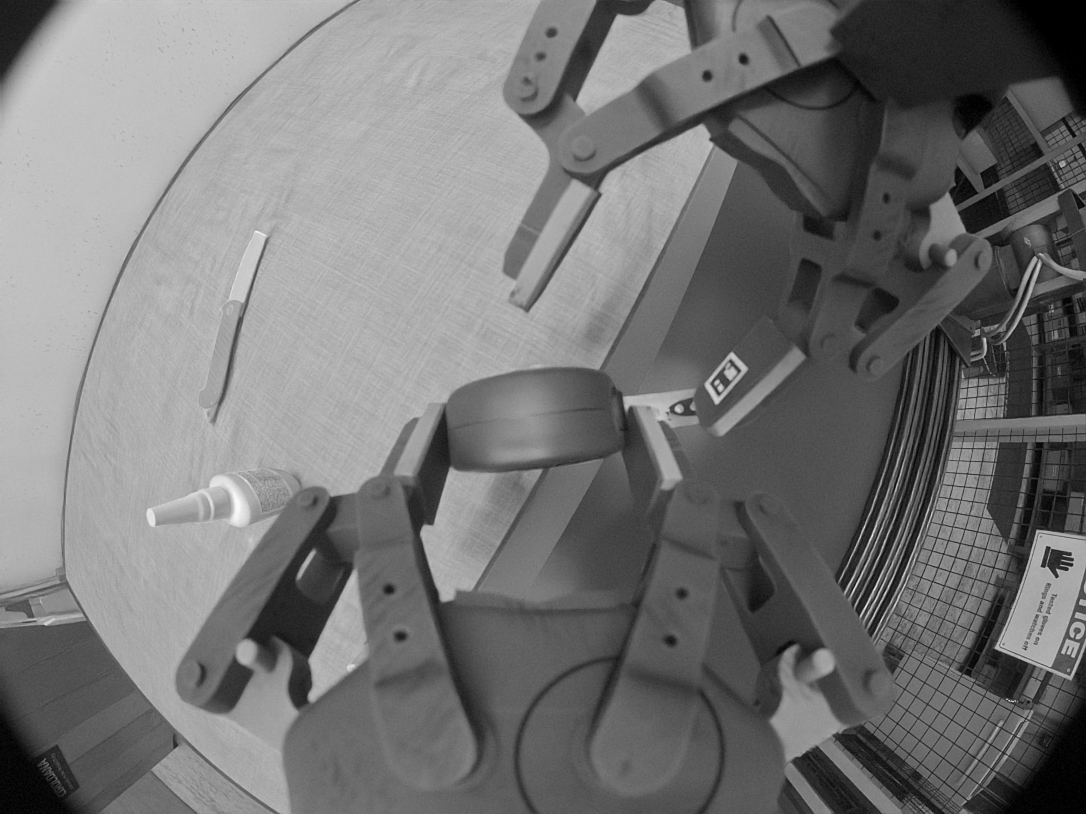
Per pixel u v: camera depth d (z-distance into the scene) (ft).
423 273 0.768
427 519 0.302
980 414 3.466
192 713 0.613
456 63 0.841
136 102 0.447
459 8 0.885
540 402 0.279
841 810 1.014
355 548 0.246
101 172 0.476
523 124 0.813
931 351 0.763
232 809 2.428
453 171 0.795
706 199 0.804
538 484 0.731
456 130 0.809
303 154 0.804
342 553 0.245
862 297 0.197
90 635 1.248
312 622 0.196
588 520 0.730
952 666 2.951
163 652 0.639
